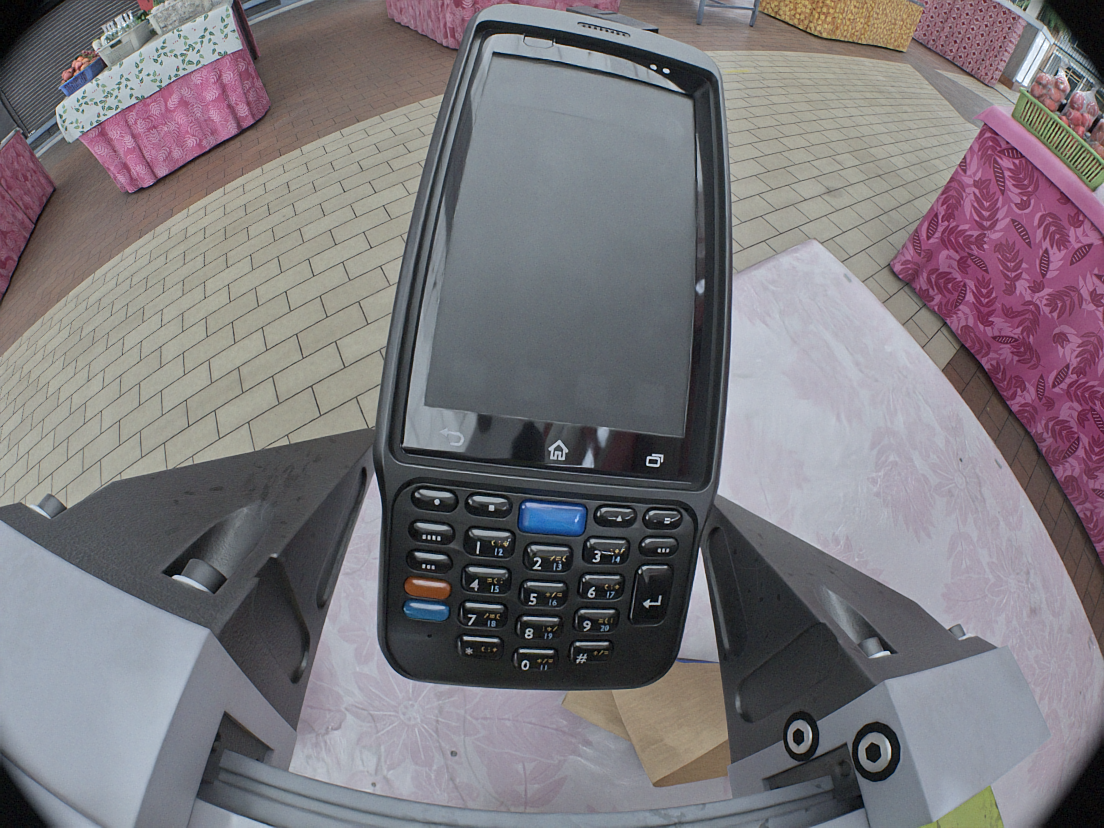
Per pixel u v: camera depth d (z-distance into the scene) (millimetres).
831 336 363
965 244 1123
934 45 5115
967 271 1169
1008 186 859
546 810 203
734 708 66
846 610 59
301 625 56
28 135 3217
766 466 306
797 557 75
